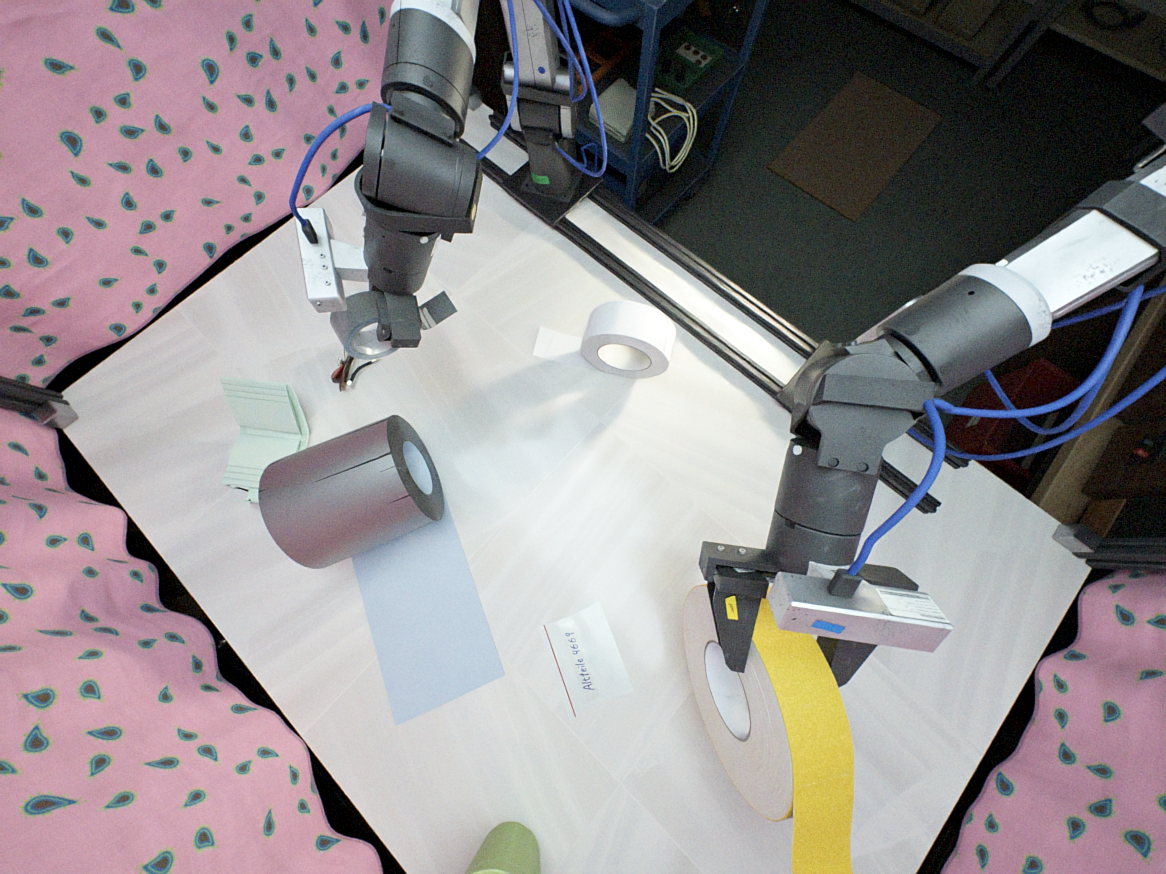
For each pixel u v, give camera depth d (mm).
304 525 441
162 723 431
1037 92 1870
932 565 558
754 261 1651
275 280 686
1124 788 408
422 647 536
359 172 308
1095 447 830
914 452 599
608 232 705
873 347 249
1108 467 793
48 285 553
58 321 591
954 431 1389
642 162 1147
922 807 487
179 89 526
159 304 667
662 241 675
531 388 631
